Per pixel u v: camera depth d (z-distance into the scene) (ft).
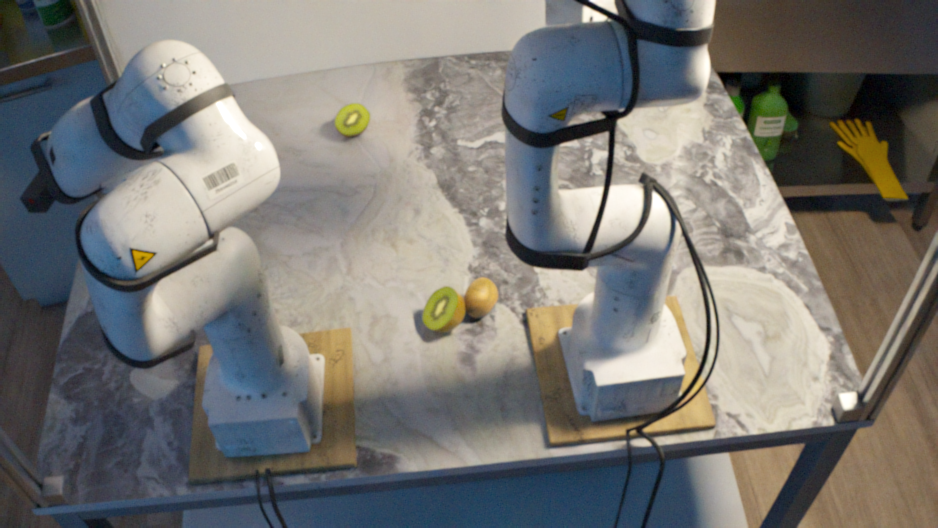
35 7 5.309
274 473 3.315
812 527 5.772
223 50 4.546
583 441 3.285
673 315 3.549
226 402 3.191
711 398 3.363
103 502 3.340
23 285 6.963
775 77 7.504
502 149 4.231
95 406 3.590
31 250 6.631
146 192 1.982
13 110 5.417
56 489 3.281
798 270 3.686
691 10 1.924
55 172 2.484
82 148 2.270
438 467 3.300
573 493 5.242
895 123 7.093
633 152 4.164
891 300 6.789
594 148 4.195
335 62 4.711
